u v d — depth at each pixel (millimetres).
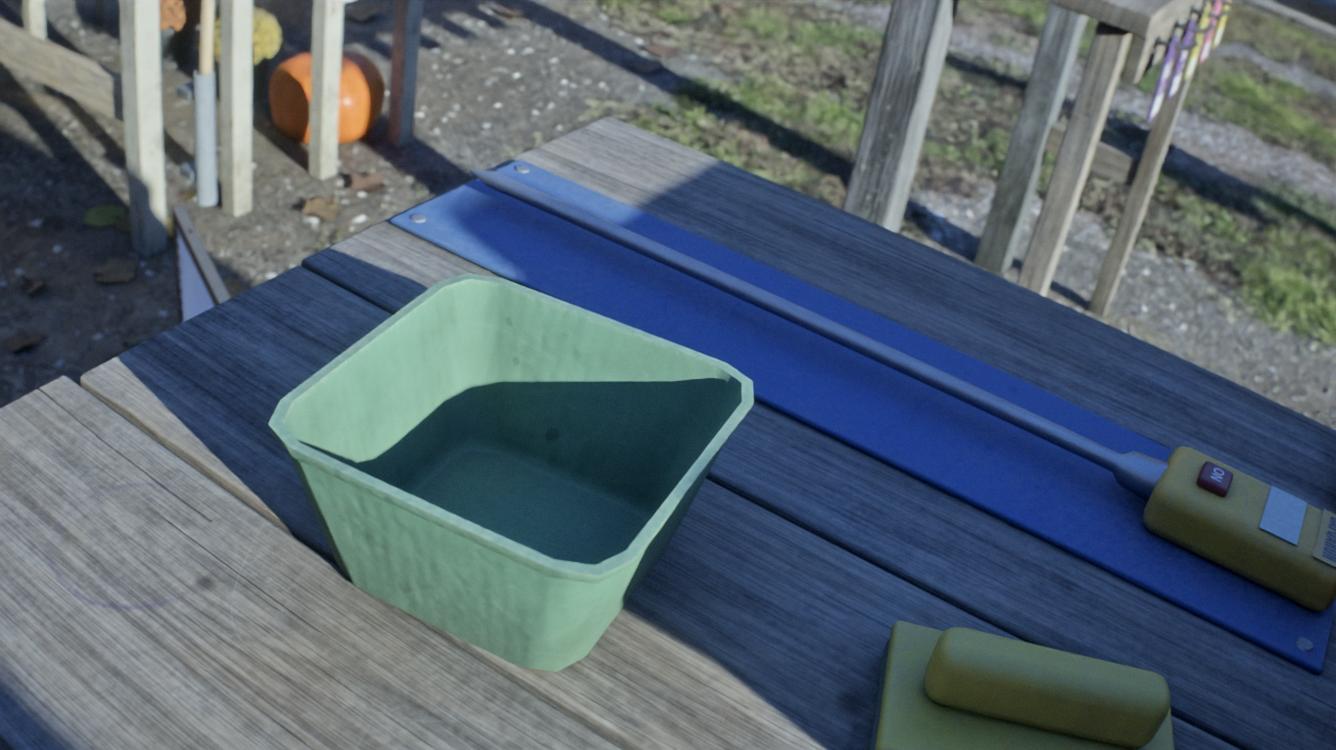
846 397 622
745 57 3553
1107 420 642
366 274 656
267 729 408
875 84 1671
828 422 602
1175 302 2717
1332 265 3061
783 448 586
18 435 506
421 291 651
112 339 1999
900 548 539
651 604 489
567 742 426
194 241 1740
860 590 513
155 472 503
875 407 618
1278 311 2757
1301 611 533
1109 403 664
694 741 435
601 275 683
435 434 529
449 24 3449
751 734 441
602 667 458
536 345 526
